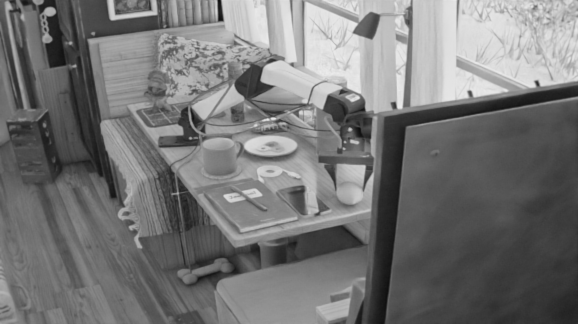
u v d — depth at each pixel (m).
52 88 3.079
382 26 1.655
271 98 2.113
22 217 2.860
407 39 1.676
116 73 2.651
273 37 2.308
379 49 1.720
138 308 2.317
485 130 0.768
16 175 3.212
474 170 0.797
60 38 2.992
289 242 2.689
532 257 0.950
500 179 0.825
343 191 1.654
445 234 0.841
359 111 1.647
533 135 0.805
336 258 1.878
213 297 2.380
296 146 1.939
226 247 2.577
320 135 1.863
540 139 0.815
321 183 1.778
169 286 2.436
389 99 1.772
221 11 2.754
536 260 0.958
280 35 2.252
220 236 2.536
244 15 2.504
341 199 1.659
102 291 2.402
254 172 1.834
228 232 1.569
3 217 2.858
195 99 1.848
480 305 0.965
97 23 2.550
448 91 1.529
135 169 2.325
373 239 0.843
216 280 2.472
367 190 1.743
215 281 2.466
